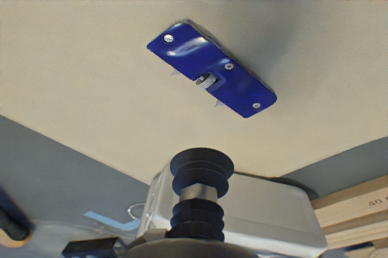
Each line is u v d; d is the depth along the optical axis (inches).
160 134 12.14
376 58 9.18
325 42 8.92
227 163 4.75
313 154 12.43
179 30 8.40
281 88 10.21
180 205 3.84
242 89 9.66
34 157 13.96
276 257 10.94
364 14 8.27
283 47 9.14
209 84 9.61
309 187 14.13
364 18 8.35
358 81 9.76
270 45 9.12
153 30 9.05
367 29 8.57
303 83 10.00
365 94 10.07
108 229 18.57
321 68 9.55
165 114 11.41
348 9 8.21
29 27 9.25
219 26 8.81
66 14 8.87
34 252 21.96
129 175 14.37
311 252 10.65
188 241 2.64
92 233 19.12
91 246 18.97
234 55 9.45
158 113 11.39
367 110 10.51
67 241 20.23
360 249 17.26
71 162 14.03
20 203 17.06
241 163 13.14
